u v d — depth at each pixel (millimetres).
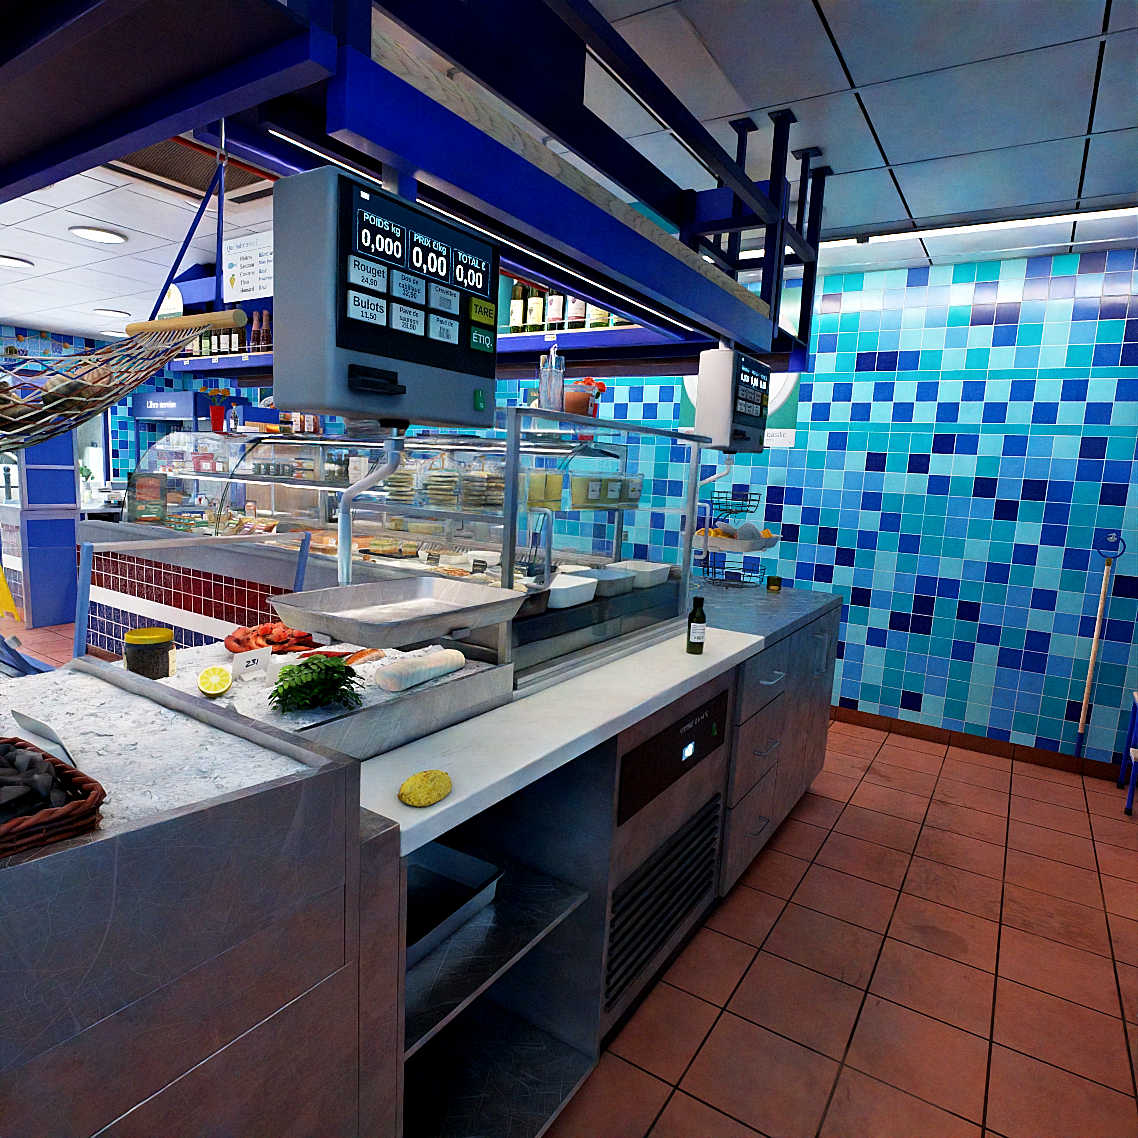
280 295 1013
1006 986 2007
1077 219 2868
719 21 1809
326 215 949
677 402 4556
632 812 1595
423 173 1041
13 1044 575
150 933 663
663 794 1750
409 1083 1458
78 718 977
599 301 2035
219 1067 743
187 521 4518
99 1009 631
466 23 1521
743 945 2136
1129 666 3420
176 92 1005
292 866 793
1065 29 1753
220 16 828
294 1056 827
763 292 2335
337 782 833
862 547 4034
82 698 1071
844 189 2814
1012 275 3529
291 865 791
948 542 3796
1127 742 3373
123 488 6061
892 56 1914
